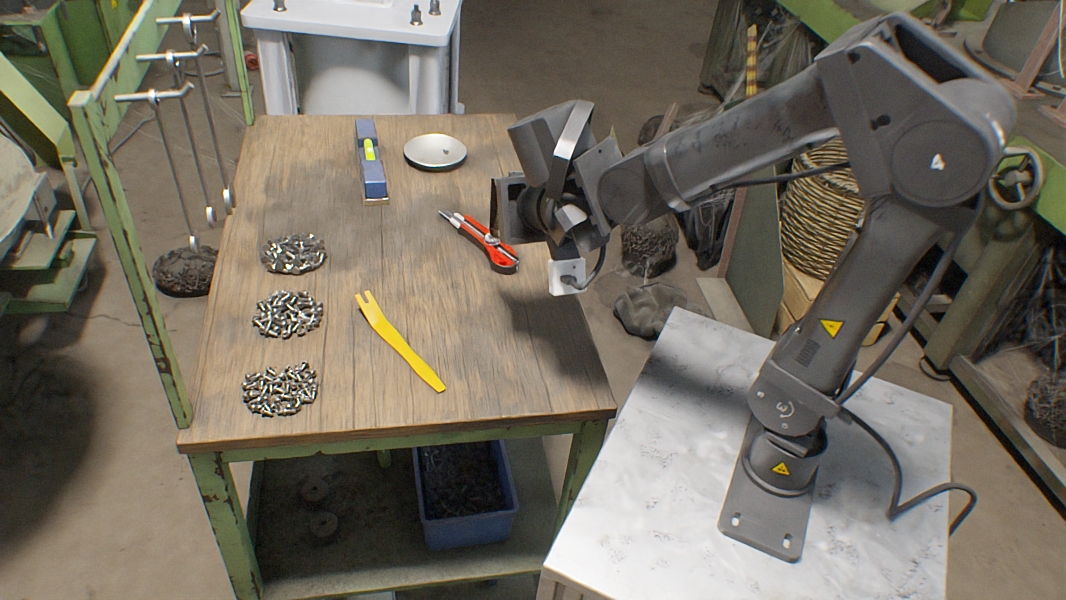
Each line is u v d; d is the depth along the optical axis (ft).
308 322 2.875
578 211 2.257
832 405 2.003
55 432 5.580
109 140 1.898
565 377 2.811
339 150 3.965
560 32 12.707
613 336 6.900
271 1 5.134
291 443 2.537
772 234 6.535
